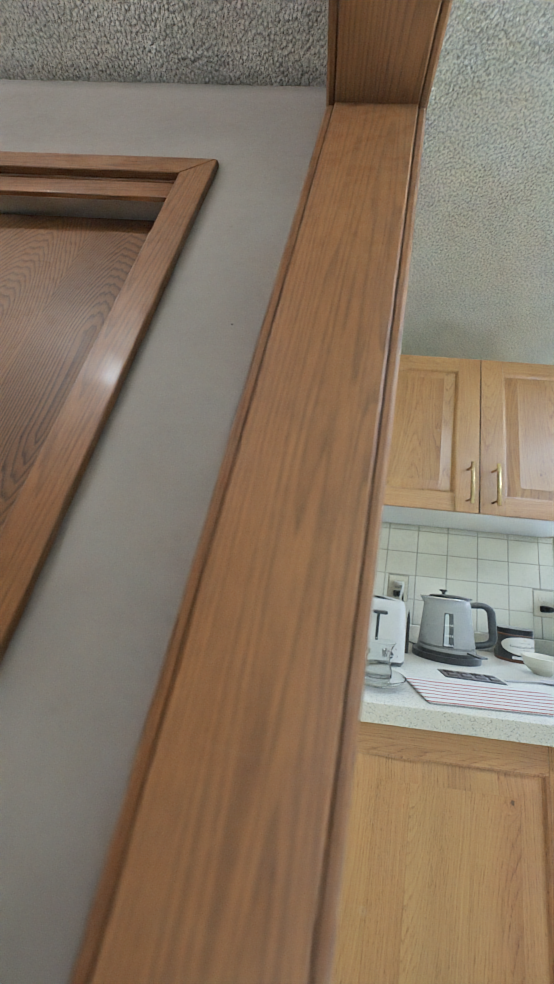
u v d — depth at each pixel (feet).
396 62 1.486
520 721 1.771
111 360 1.470
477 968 1.565
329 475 0.960
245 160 2.022
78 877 0.920
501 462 3.338
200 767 0.732
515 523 3.448
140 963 0.631
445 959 1.577
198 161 1.953
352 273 1.231
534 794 1.793
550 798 1.771
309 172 1.469
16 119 2.237
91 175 1.990
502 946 1.588
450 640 2.940
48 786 0.991
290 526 0.911
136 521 1.263
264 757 0.735
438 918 1.626
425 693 2.020
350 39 1.436
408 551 4.074
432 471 3.327
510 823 1.741
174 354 1.530
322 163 1.462
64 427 1.359
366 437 0.999
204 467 1.333
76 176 2.004
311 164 1.488
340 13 1.372
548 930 1.616
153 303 1.590
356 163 1.456
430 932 1.610
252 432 1.014
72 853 0.938
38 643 1.126
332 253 1.269
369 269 1.236
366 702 1.815
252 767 0.730
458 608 3.062
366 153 1.479
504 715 1.827
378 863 1.699
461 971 1.563
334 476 0.958
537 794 1.795
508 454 3.392
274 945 0.635
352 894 1.672
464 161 2.607
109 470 1.338
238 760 0.735
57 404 1.696
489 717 1.780
